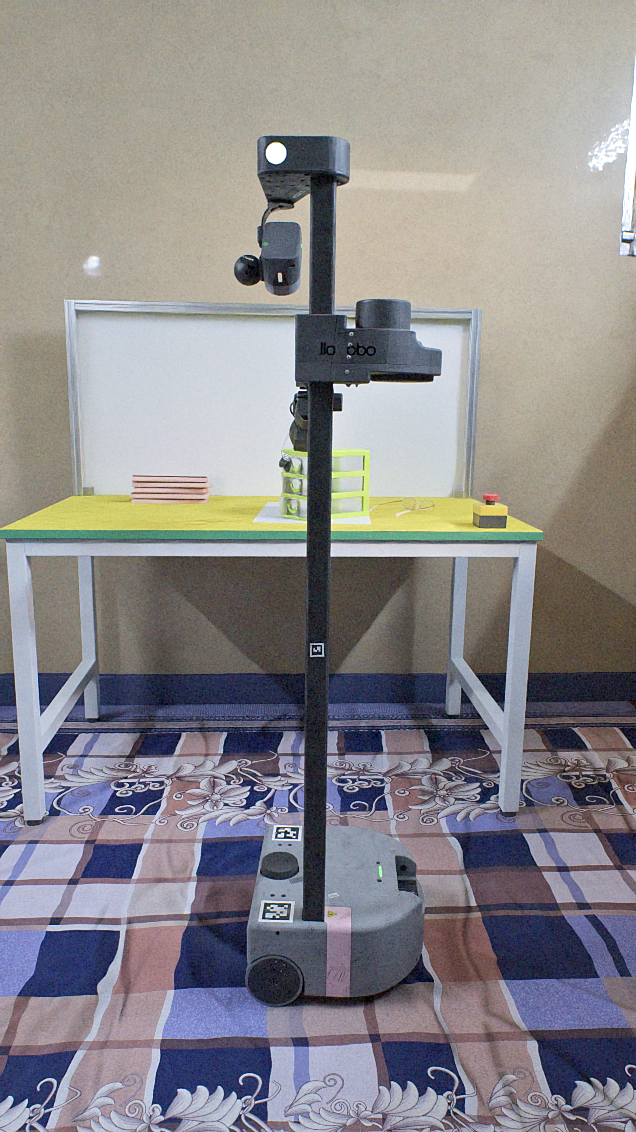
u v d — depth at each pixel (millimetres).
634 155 2517
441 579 2758
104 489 2508
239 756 2369
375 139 2465
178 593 2715
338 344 1162
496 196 2519
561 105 2476
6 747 2411
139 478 2290
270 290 1287
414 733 2555
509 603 2789
